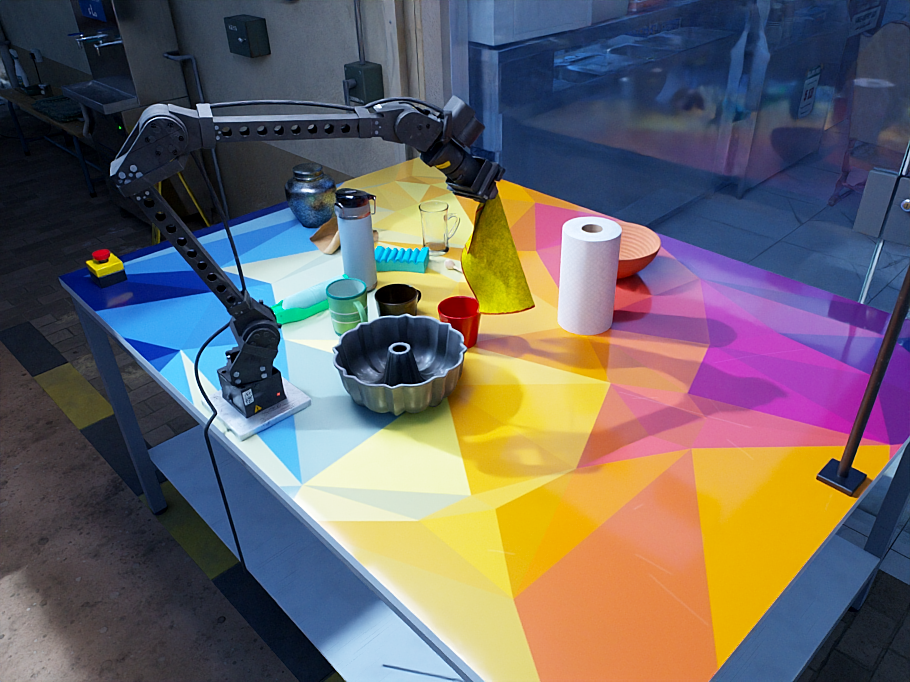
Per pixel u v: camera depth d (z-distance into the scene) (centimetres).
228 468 223.5
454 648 99.3
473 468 128.5
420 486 125.1
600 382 148.5
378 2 267.9
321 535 123.2
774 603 105.0
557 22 282.1
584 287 156.7
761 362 152.9
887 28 364.1
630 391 145.7
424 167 254.6
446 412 141.6
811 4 472.6
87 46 393.8
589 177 338.6
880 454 128.9
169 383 152.6
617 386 147.2
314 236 205.2
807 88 452.2
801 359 153.4
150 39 368.4
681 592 105.9
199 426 240.6
